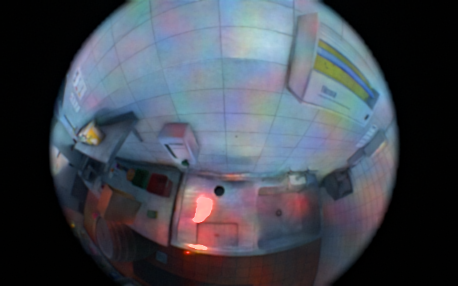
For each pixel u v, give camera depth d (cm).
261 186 78.7
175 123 44.4
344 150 48.0
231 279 67.9
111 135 34.2
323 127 36.9
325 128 37.0
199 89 31.4
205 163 73.1
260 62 22.6
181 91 31.9
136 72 23.2
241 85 29.5
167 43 17.6
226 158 65.5
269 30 14.1
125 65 19.4
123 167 80.8
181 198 74.4
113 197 40.0
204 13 11.3
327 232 76.2
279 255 86.6
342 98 15.0
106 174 82.6
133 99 32.5
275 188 83.6
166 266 74.5
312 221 60.1
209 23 14.1
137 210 62.3
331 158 58.1
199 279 66.4
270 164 68.5
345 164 66.4
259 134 46.5
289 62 20.4
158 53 19.7
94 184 69.3
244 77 27.2
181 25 13.6
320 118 33.5
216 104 36.0
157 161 80.4
